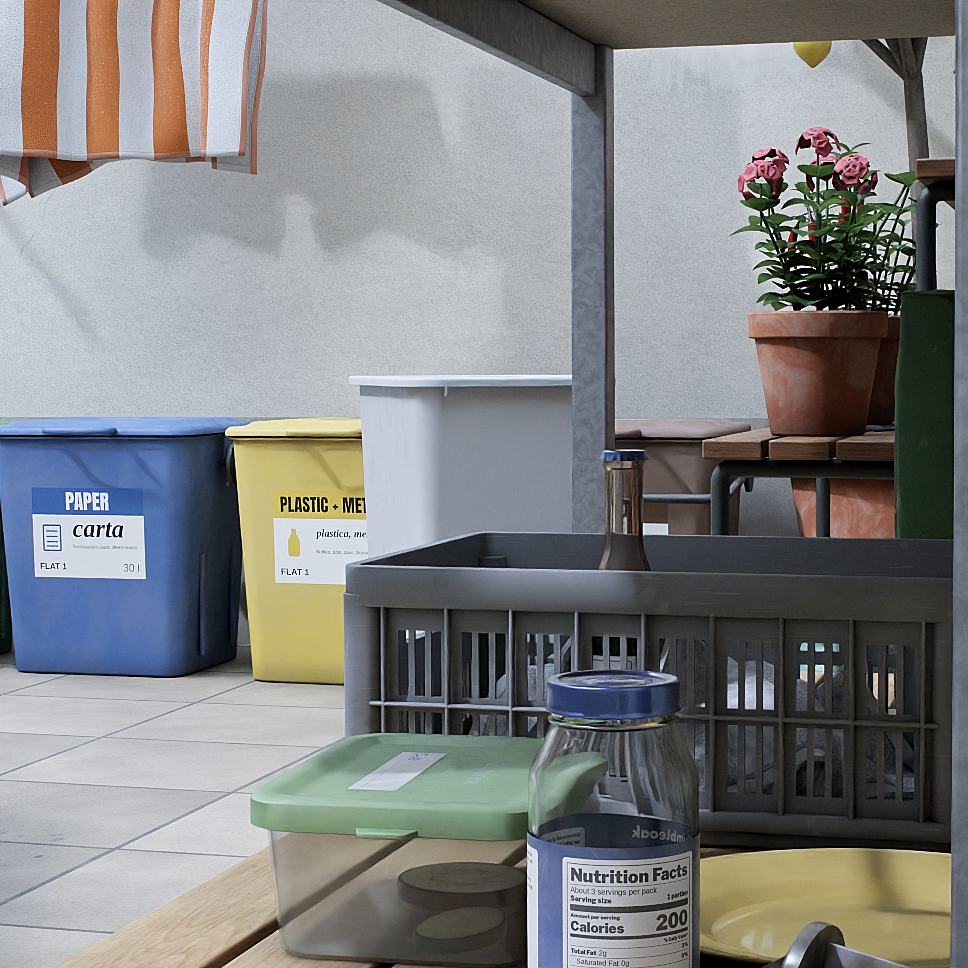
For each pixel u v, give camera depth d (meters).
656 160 3.908
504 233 3.989
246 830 2.523
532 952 0.996
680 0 1.906
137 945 1.166
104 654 3.763
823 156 2.402
